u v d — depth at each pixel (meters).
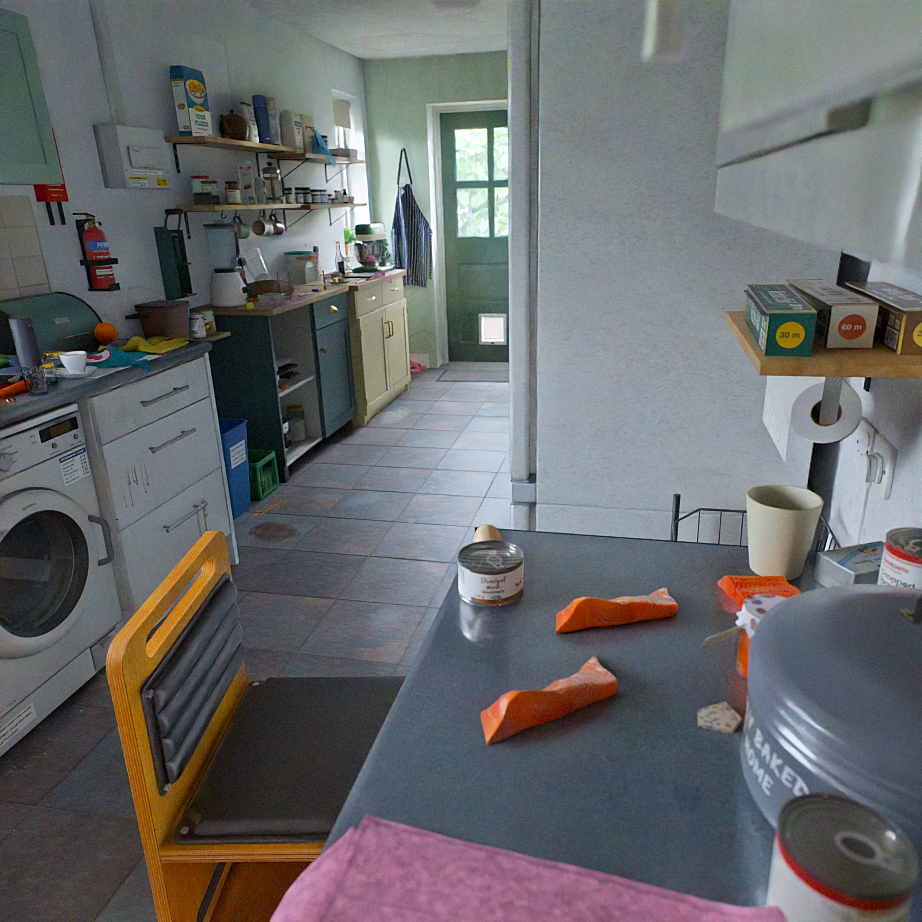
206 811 1.243
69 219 2.891
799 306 1.033
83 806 1.845
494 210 6.102
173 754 1.204
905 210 0.244
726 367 1.462
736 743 0.683
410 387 5.786
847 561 0.922
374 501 3.616
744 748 0.651
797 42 0.218
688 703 0.736
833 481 1.528
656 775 0.648
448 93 5.671
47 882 1.648
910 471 1.121
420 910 0.518
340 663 2.362
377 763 0.669
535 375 1.561
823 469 1.610
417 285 6.214
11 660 2.007
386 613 2.637
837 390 1.050
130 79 3.200
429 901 0.524
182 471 2.628
